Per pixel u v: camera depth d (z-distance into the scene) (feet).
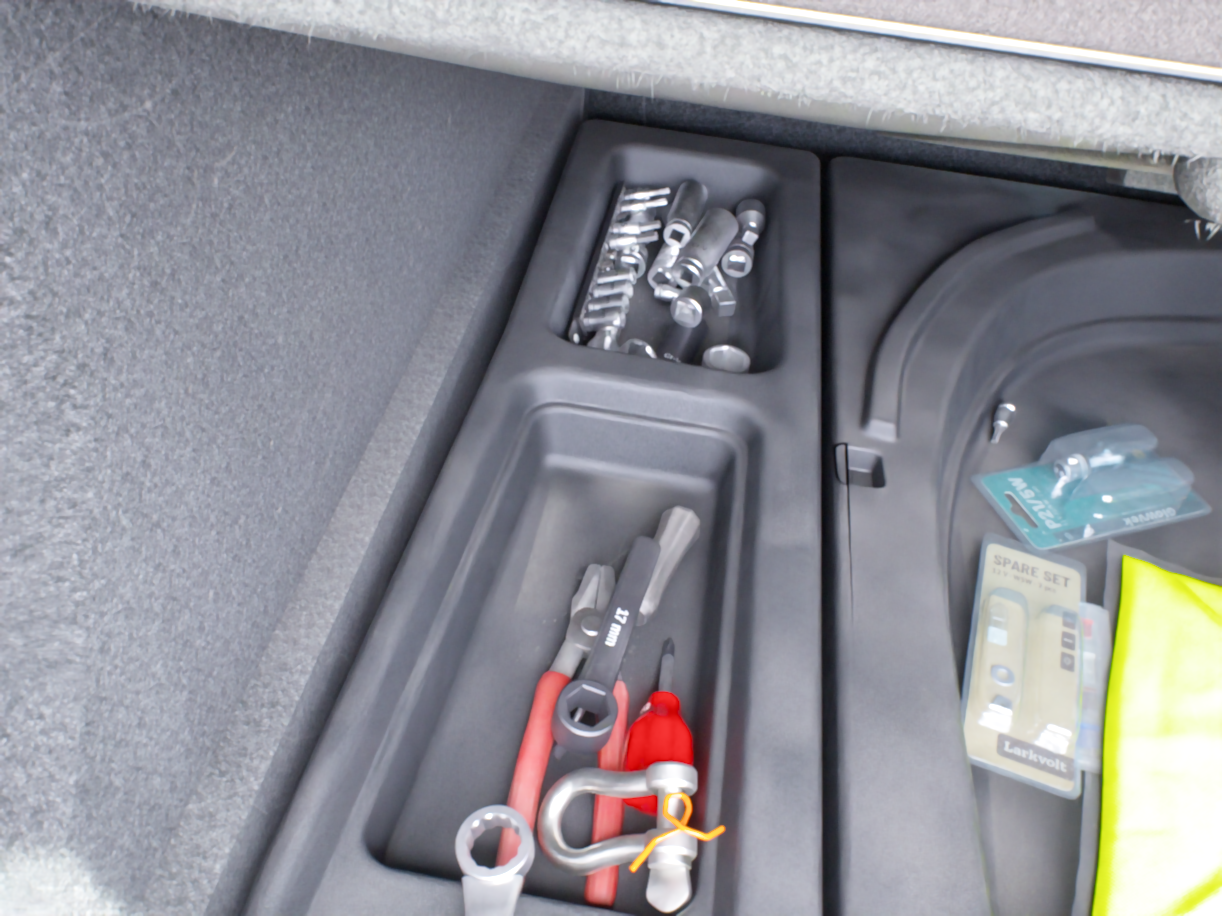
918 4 0.655
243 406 1.226
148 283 0.989
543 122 2.634
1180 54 0.652
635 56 0.698
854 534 1.716
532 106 2.618
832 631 1.602
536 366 1.968
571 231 2.327
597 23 0.691
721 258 2.633
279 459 1.358
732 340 2.383
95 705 1.025
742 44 0.685
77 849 1.049
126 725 1.082
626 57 0.699
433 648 1.553
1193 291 2.542
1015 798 1.625
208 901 1.181
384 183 1.599
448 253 2.035
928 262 2.356
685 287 2.280
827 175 2.667
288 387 1.350
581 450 2.021
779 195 2.545
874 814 1.352
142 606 1.068
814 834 1.327
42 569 0.946
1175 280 2.521
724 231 2.469
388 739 1.435
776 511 1.740
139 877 1.153
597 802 1.488
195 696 1.219
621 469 2.027
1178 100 0.668
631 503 1.978
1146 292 2.525
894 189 2.594
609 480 2.019
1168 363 2.515
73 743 1.013
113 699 1.050
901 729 1.449
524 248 2.463
